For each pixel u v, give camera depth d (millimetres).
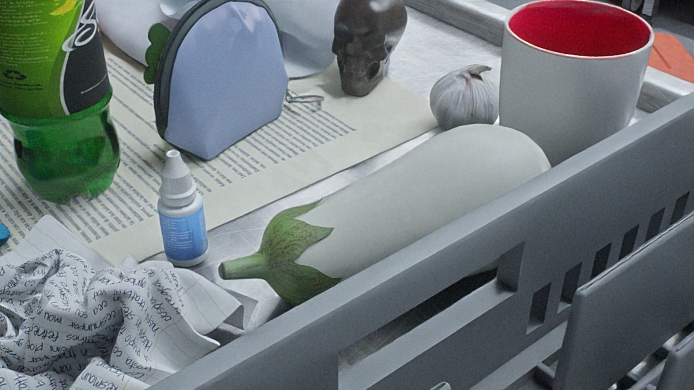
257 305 423
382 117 581
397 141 554
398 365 319
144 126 570
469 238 309
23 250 436
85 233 471
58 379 366
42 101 437
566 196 344
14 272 399
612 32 488
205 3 502
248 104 542
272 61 550
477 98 534
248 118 549
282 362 267
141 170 524
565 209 348
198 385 247
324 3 625
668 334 384
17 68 426
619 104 449
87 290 352
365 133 563
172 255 442
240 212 488
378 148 547
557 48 507
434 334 333
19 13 408
